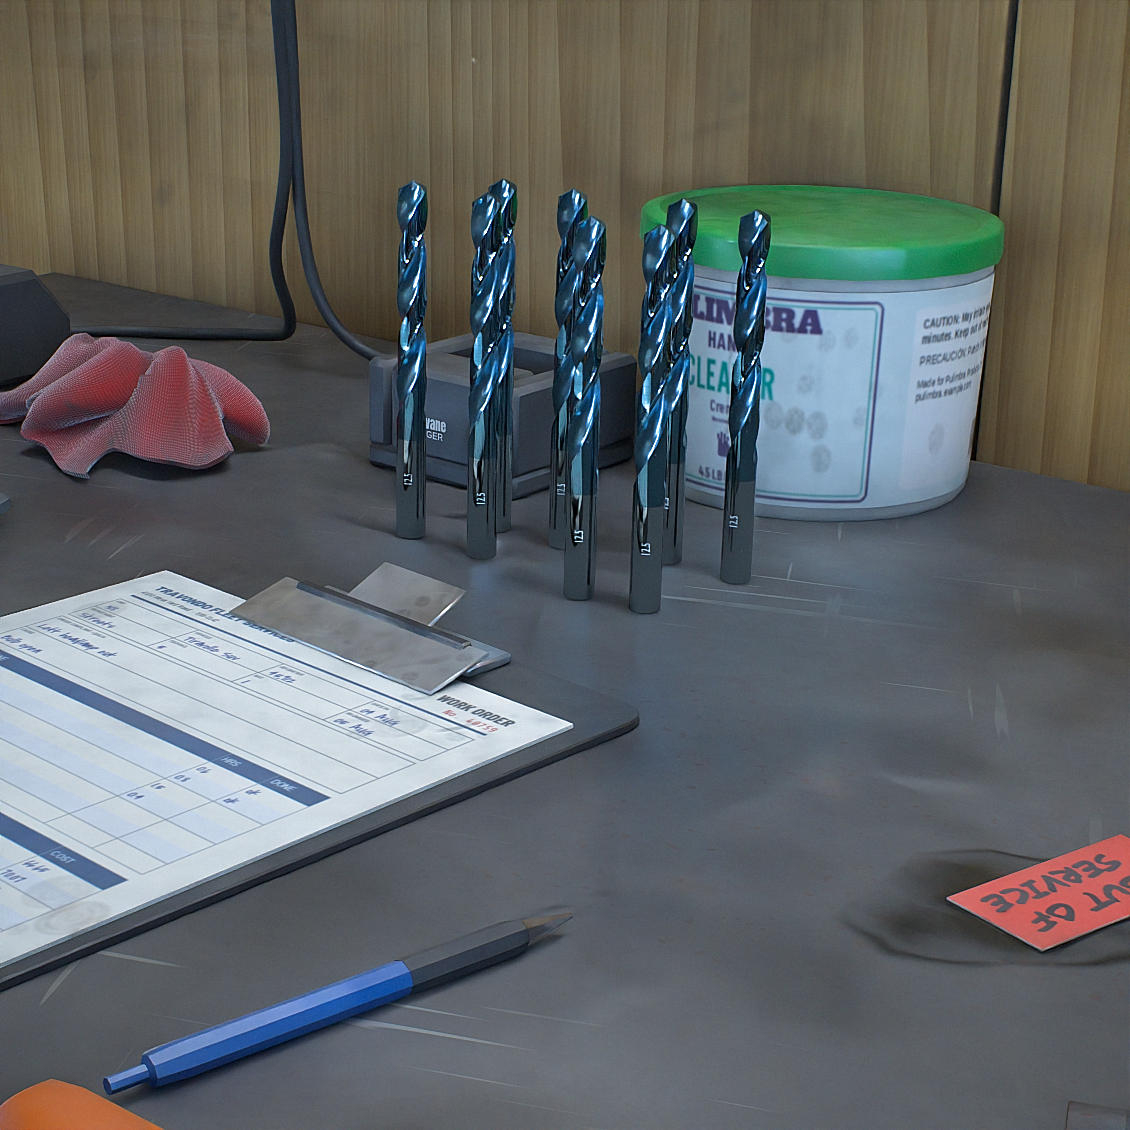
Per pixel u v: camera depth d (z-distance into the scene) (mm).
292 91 1124
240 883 610
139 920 587
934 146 1035
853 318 919
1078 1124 489
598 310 816
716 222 960
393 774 678
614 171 1149
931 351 938
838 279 911
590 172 1158
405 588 800
